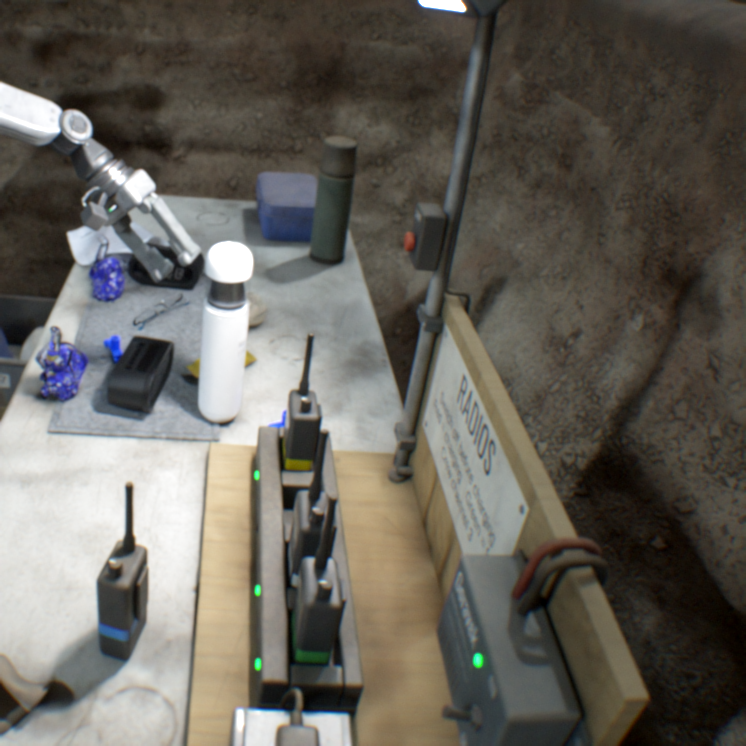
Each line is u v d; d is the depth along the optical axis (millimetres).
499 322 1900
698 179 1258
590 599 460
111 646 692
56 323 1292
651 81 1496
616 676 403
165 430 1034
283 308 1377
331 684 614
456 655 535
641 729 973
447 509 776
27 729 624
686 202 1283
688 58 1348
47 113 932
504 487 624
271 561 744
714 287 1171
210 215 1774
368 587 775
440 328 856
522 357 1716
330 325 1327
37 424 1038
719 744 846
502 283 1982
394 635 717
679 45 1379
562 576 496
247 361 1188
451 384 804
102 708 650
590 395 1426
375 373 1192
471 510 701
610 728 399
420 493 886
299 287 1456
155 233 1664
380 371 1197
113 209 965
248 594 764
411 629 724
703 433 1129
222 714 633
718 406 1114
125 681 679
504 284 1971
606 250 1551
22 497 904
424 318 861
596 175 1701
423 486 876
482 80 742
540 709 428
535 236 1948
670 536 1096
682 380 1214
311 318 1347
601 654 425
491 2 620
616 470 1260
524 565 544
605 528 1226
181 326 1294
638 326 1368
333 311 1374
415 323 2291
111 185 944
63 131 937
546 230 1907
